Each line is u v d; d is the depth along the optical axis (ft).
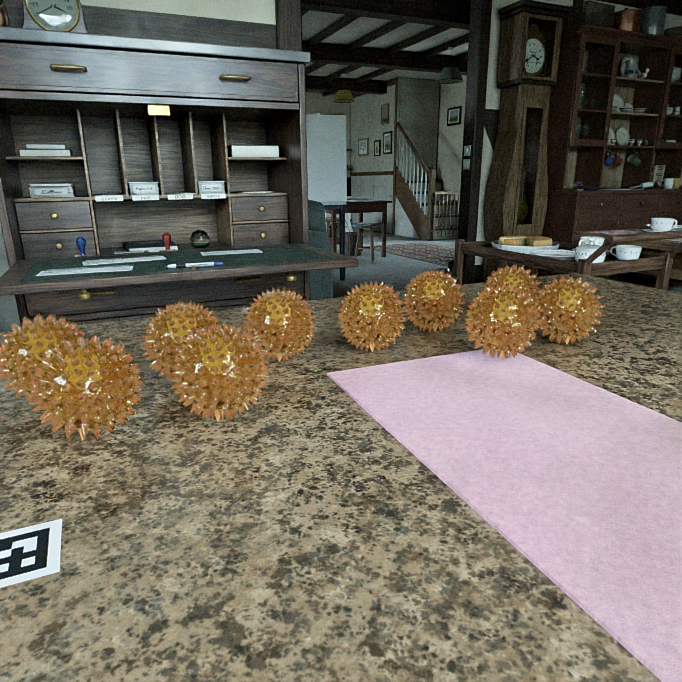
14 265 4.467
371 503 0.957
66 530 0.889
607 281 2.979
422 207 29.642
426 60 23.742
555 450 1.119
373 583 0.767
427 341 1.909
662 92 15.336
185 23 5.986
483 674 0.623
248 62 5.099
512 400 1.374
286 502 0.963
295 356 1.761
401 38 21.198
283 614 0.713
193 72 4.925
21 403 1.406
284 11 6.315
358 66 25.332
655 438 1.165
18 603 0.734
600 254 5.438
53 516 0.927
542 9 13.097
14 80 4.397
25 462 1.108
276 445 1.171
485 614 0.709
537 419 1.264
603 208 14.848
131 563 0.811
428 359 1.693
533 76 13.591
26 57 4.387
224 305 5.680
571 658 0.642
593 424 1.235
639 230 7.763
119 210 6.164
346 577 0.779
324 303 2.512
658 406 1.347
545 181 14.702
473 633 0.680
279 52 5.139
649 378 1.536
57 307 5.013
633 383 1.500
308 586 0.762
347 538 0.864
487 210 14.973
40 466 1.092
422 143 30.889
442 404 1.354
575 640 0.667
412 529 0.885
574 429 1.212
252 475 1.052
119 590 0.757
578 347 1.824
